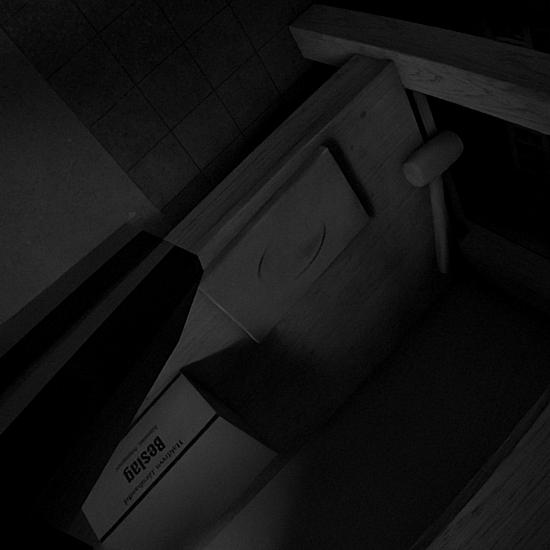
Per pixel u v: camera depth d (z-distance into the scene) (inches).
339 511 42.86
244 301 33.42
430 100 51.15
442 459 41.69
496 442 40.58
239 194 32.62
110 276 3.27
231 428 31.81
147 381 3.56
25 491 2.03
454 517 18.42
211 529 42.92
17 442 2.13
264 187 31.62
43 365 2.52
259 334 35.35
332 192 33.75
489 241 45.48
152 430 32.41
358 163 35.00
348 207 35.08
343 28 36.17
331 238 35.39
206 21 35.82
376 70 33.15
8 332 2.60
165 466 30.68
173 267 3.60
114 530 29.99
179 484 31.37
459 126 55.18
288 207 32.26
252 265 32.58
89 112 34.10
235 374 36.76
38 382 2.42
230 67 38.29
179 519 32.78
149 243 3.73
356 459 44.70
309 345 39.84
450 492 40.04
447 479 40.68
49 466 2.16
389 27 34.07
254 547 44.05
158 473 30.65
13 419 2.21
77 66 32.44
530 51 27.70
